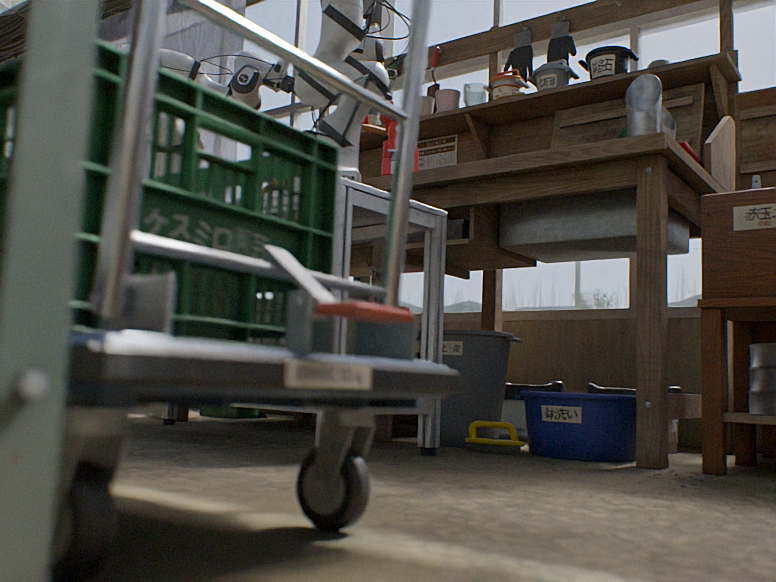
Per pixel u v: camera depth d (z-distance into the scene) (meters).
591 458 1.916
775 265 1.679
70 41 0.427
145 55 0.591
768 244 1.692
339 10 1.946
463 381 2.187
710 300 1.741
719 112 2.462
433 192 2.265
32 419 0.401
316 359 0.679
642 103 1.937
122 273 0.583
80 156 0.429
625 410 1.934
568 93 2.667
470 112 2.891
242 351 0.614
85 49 0.434
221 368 0.582
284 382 0.639
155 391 0.546
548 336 2.955
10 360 0.393
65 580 0.584
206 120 0.782
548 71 2.731
